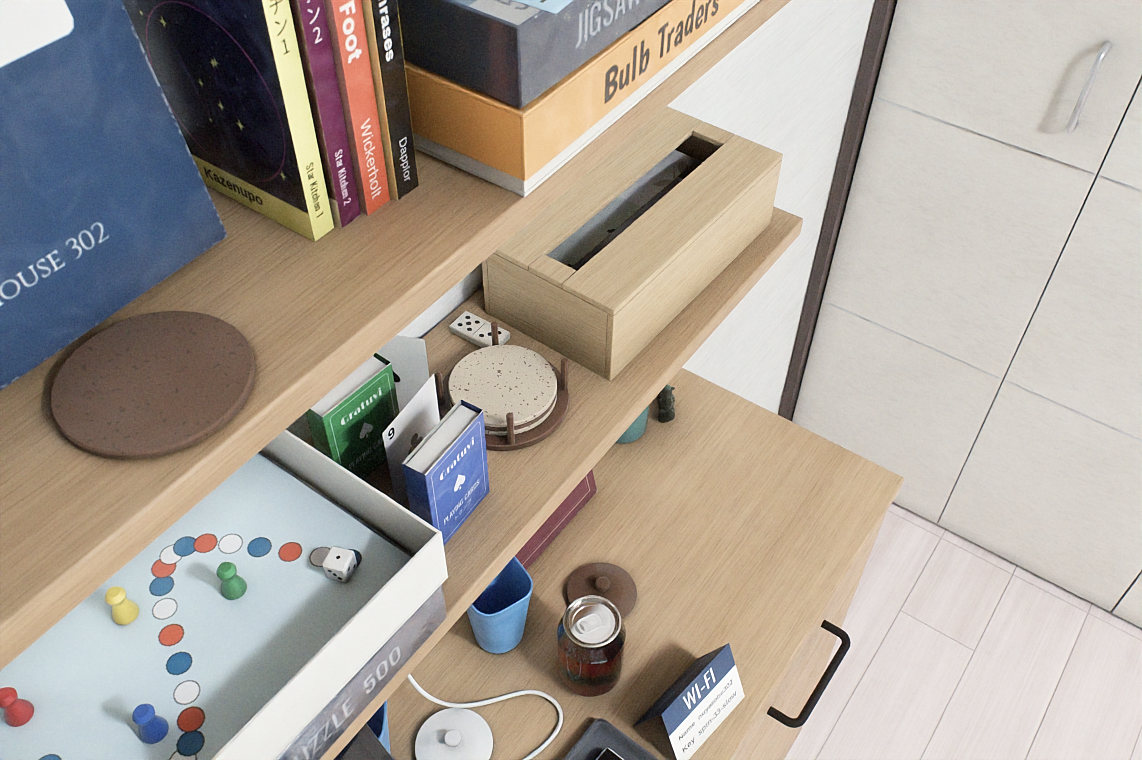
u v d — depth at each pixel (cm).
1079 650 195.6
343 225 53.3
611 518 118.0
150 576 66.5
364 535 68.8
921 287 179.9
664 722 95.4
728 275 94.8
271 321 48.8
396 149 53.0
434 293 52.0
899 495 214.7
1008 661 194.0
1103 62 140.1
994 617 200.2
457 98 53.1
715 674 99.3
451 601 71.8
